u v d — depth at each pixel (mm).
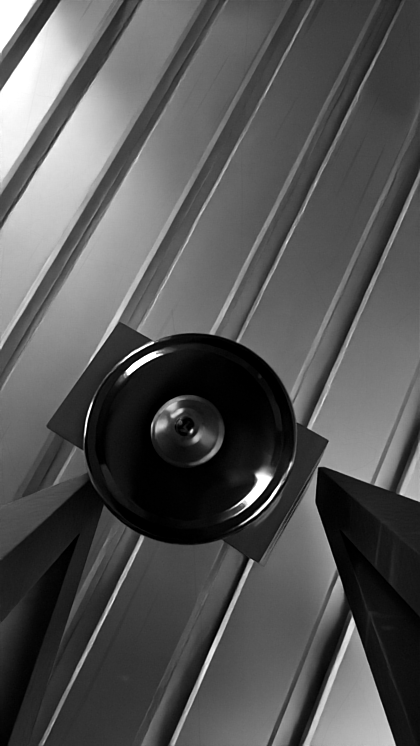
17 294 230
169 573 194
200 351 121
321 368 223
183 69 272
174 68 265
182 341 122
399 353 210
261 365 119
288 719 189
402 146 235
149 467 114
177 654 188
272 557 193
